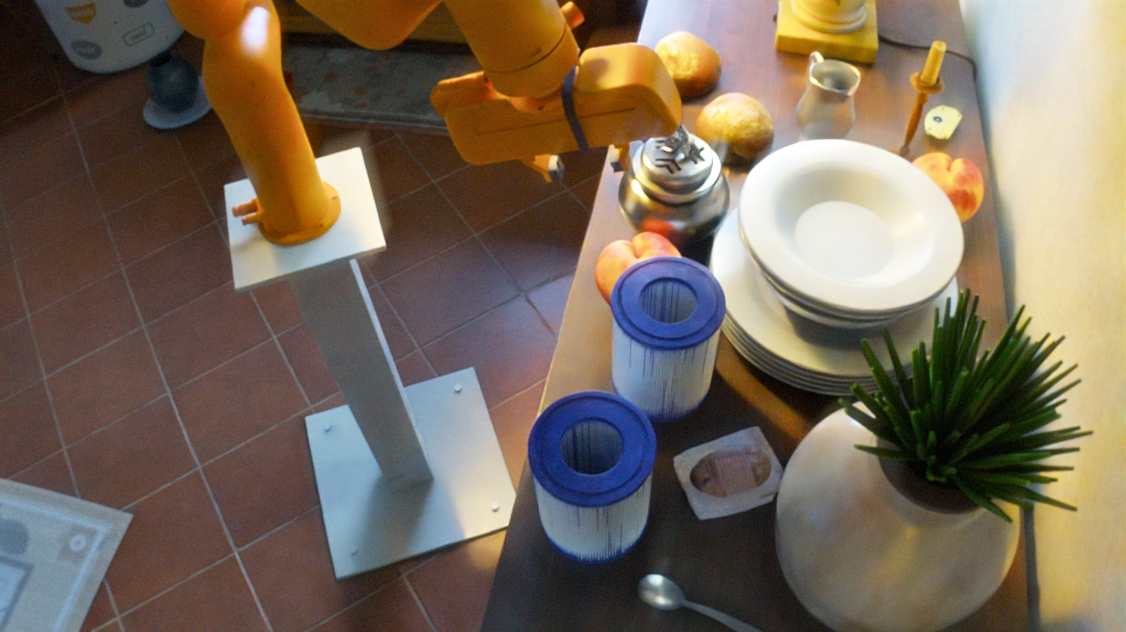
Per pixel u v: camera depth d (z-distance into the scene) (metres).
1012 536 0.586
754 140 1.035
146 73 2.552
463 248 2.289
